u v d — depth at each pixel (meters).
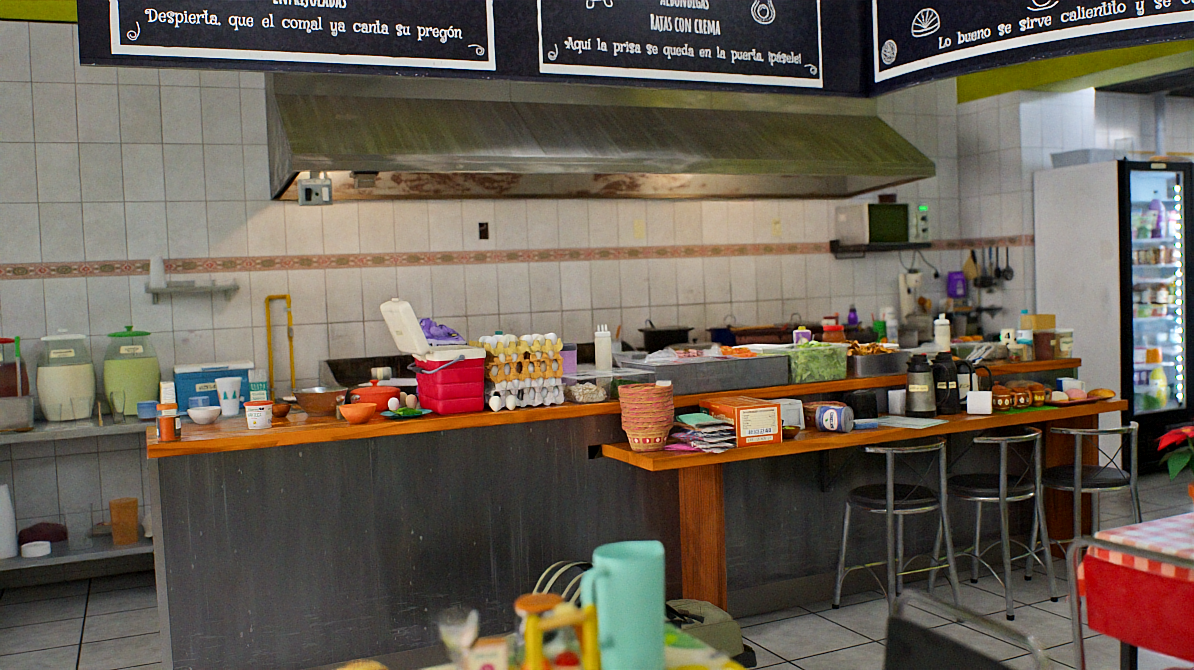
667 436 3.808
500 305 6.106
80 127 5.143
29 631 4.387
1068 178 6.760
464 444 3.731
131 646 4.163
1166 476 6.637
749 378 4.216
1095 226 6.590
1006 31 4.384
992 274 7.091
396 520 3.636
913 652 1.798
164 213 5.322
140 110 5.257
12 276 5.037
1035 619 4.067
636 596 1.683
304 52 4.001
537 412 3.814
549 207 6.215
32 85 5.045
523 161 5.213
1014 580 4.590
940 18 4.643
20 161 5.035
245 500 3.420
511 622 3.828
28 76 5.036
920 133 7.384
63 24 5.092
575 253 6.295
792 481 4.333
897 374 4.547
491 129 5.384
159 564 3.312
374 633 3.615
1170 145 8.513
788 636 4.011
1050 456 4.919
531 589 3.857
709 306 6.699
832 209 7.081
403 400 4.074
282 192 5.389
